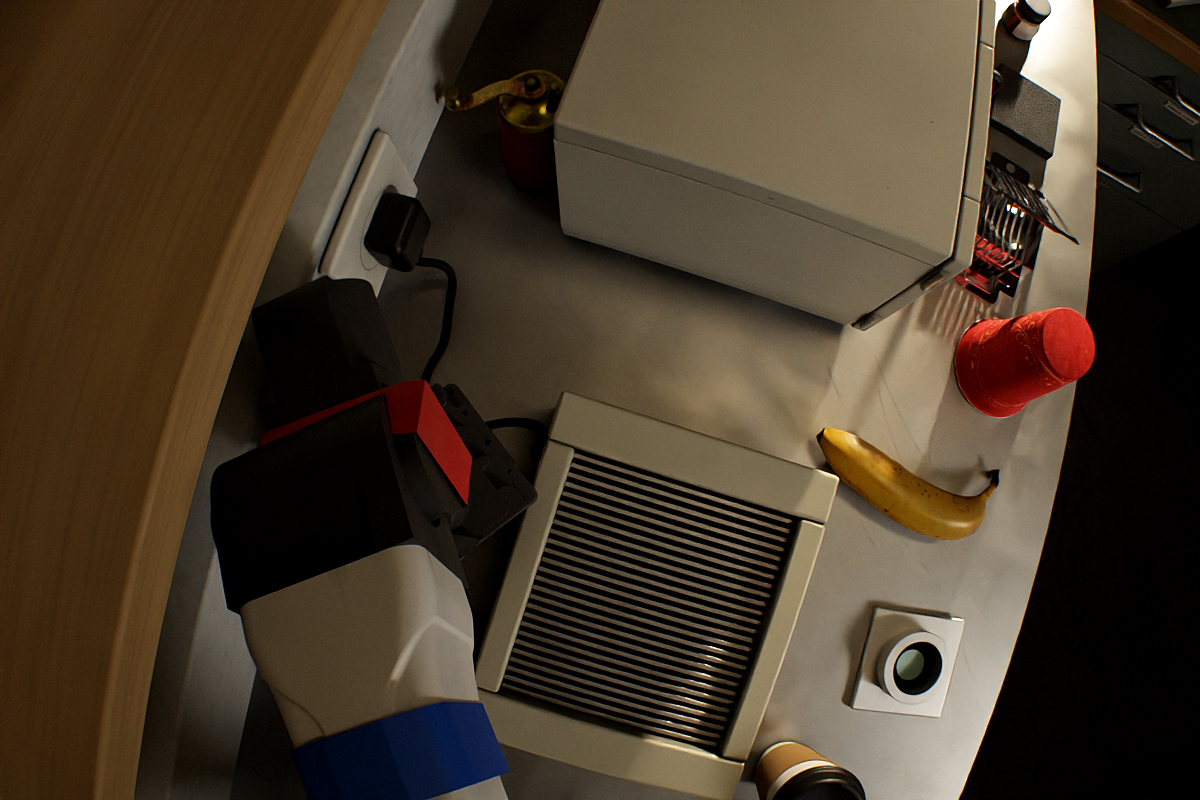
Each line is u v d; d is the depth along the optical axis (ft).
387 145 1.283
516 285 1.842
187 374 0.461
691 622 1.524
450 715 0.654
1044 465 1.798
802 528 1.507
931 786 1.701
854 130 1.240
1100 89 2.603
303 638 0.680
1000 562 1.770
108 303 0.463
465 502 0.937
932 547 1.775
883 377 1.822
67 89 0.484
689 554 1.540
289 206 0.530
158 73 0.484
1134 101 2.547
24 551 0.442
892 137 1.240
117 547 0.444
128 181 0.474
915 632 1.686
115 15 0.492
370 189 1.281
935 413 1.813
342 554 0.758
